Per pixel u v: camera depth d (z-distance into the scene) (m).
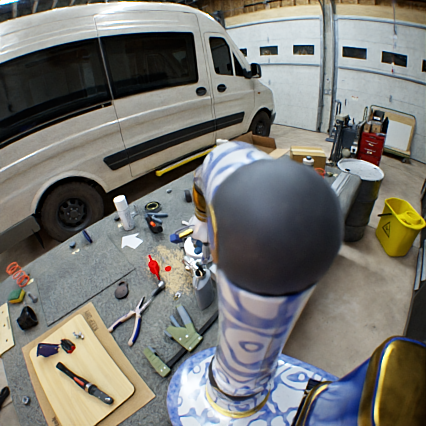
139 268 0.984
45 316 0.760
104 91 1.940
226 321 0.179
